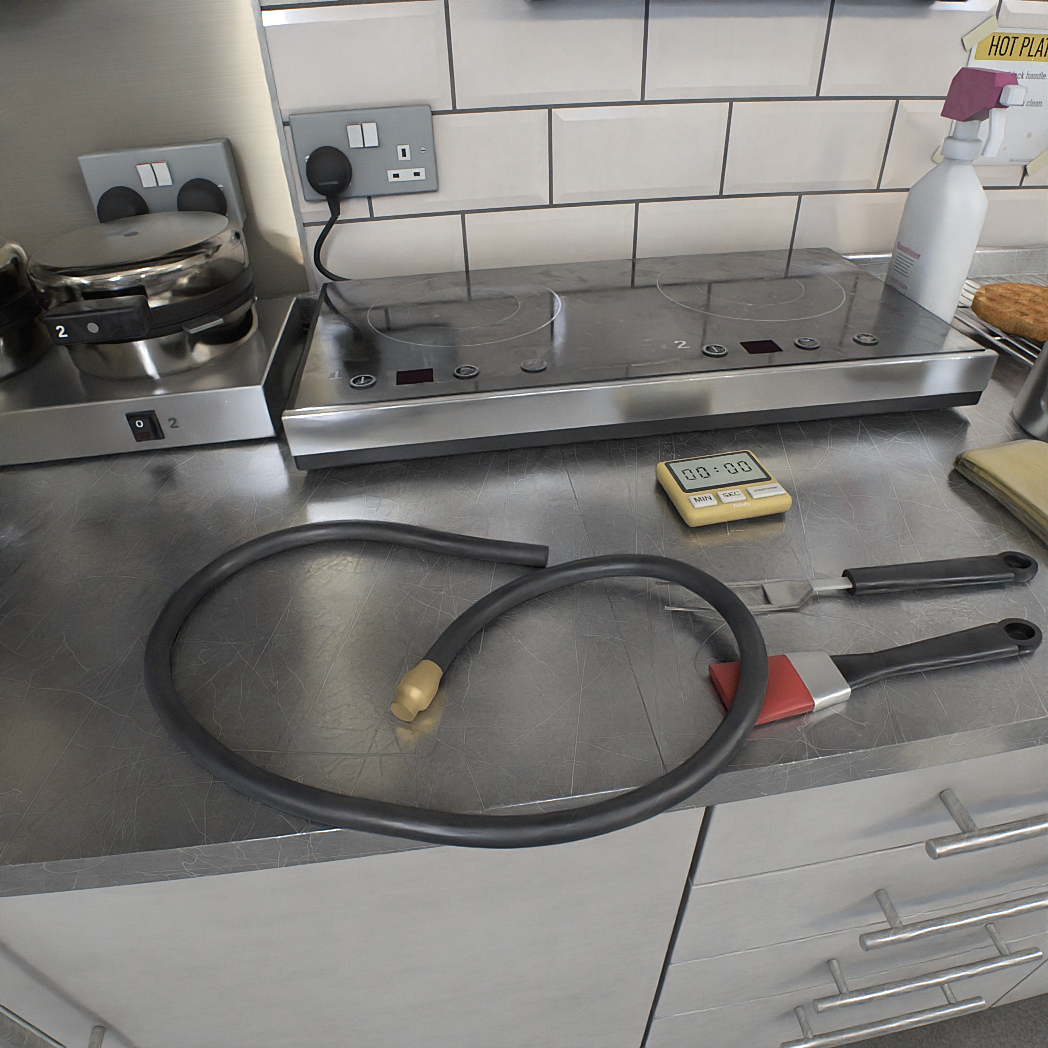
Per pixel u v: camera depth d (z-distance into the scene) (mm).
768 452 573
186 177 679
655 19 685
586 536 494
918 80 750
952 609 426
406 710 364
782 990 656
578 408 555
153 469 582
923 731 358
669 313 657
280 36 650
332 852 338
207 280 570
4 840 322
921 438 585
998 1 710
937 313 702
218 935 421
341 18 649
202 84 664
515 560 465
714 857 446
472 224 787
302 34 652
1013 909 507
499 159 748
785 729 363
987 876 552
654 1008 641
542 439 568
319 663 408
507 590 432
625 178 777
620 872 439
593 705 379
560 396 546
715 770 332
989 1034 959
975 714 364
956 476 539
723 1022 695
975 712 365
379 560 480
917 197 674
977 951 688
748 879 476
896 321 632
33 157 677
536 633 423
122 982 449
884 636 411
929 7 706
